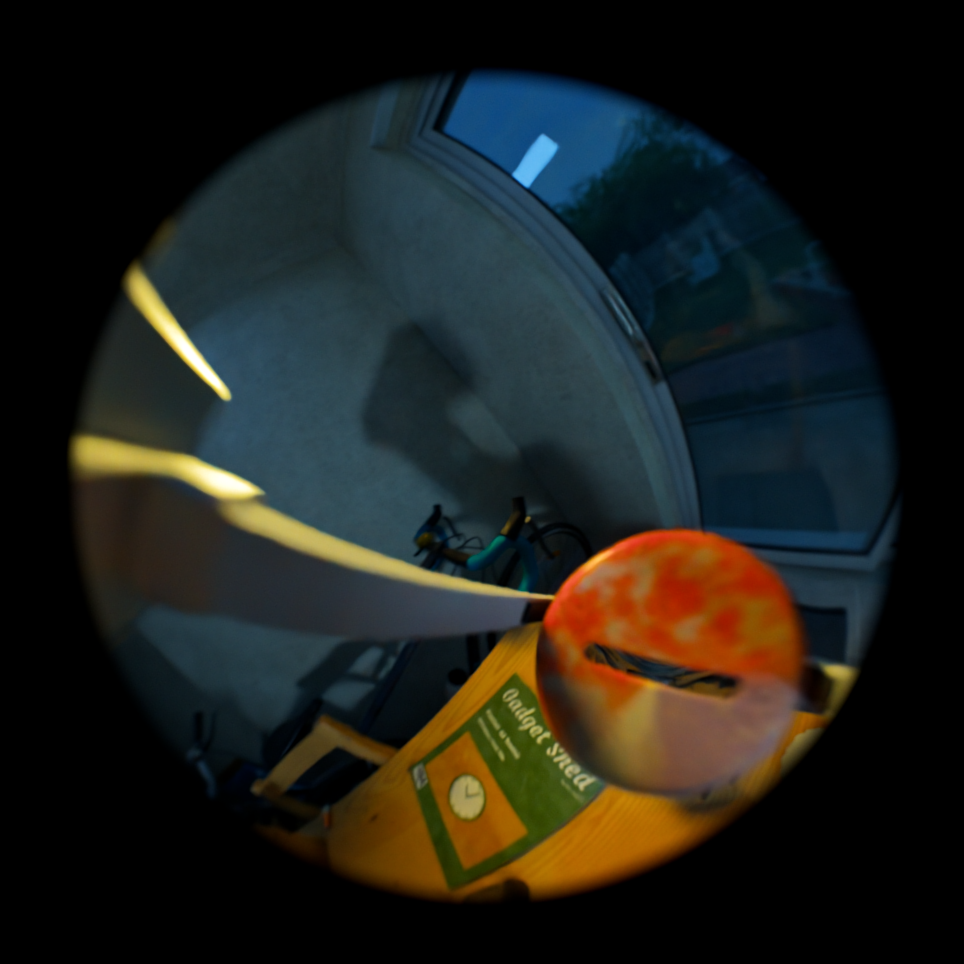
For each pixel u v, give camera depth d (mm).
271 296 454
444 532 735
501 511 924
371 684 616
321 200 307
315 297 550
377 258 550
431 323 704
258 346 464
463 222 323
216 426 408
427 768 175
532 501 1005
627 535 827
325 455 614
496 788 123
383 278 630
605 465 670
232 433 444
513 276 398
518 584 957
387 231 425
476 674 316
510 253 349
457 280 490
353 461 660
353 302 630
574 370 508
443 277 504
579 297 421
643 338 404
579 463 755
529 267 372
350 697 564
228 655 352
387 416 716
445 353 796
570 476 844
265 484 510
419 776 163
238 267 303
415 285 586
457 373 847
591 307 428
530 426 800
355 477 662
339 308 605
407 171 218
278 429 532
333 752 454
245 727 365
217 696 264
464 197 295
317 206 323
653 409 516
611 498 755
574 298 431
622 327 422
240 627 406
